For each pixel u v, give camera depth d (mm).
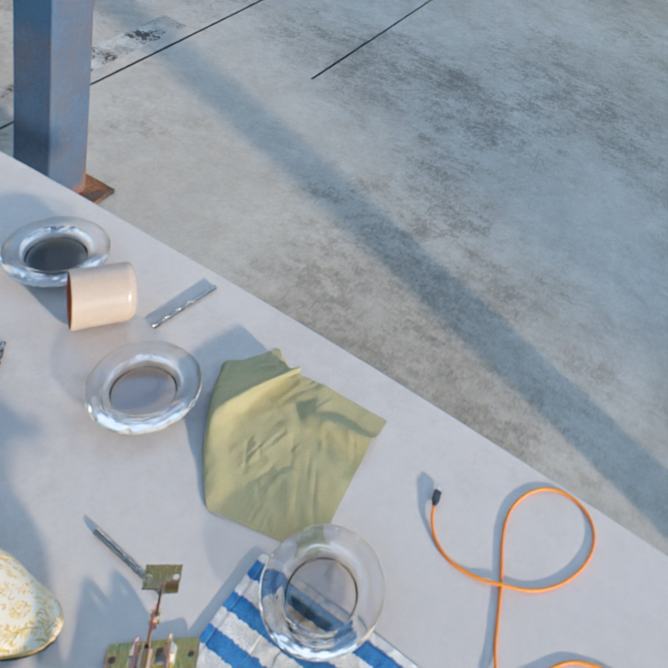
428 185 2976
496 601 1160
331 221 2737
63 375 1277
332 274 2566
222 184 2765
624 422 2389
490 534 1225
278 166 2887
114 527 1132
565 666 1122
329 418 1292
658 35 4264
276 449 1250
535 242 2869
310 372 1361
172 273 1455
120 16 3377
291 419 1290
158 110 2984
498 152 3213
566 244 2896
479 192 3007
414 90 3414
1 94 2886
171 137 2890
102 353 1315
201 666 1035
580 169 3244
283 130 3041
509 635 1133
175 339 1358
